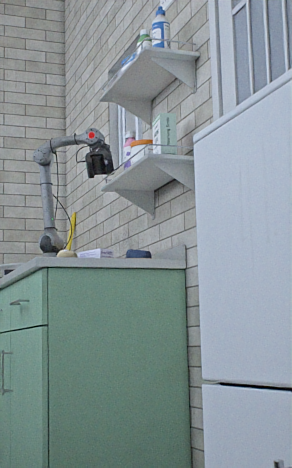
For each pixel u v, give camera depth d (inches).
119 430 89.11
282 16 75.49
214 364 35.70
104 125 132.37
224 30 87.37
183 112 97.72
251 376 32.15
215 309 35.78
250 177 32.81
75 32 154.75
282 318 29.85
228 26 86.39
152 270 93.84
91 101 141.16
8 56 158.60
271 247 30.86
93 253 99.49
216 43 88.48
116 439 88.81
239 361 33.26
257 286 31.89
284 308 29.72
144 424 90.29
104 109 132.69
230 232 34.51
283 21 74.54
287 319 29.48
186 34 97.57
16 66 158.85
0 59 157.88
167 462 90.51
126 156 105.36
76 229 148.92
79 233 146.59
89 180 140.77
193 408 91.71
